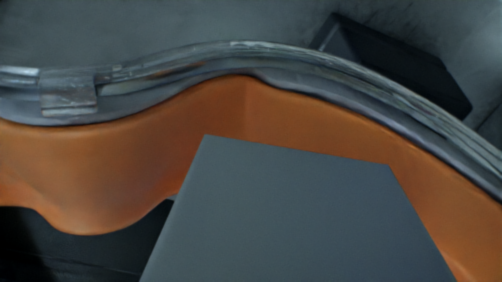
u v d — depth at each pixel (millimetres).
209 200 62
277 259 53
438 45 444
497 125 485
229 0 392
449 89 411
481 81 471
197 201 62
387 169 82
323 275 51
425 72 411
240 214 60
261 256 53
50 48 389
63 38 386
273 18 406
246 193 66
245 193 66
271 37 414
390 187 75
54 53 391
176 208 59
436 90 399
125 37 394
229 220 59
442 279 54
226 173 70
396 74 386
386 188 75
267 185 69
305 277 51
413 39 437
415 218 67
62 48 390
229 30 405
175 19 393
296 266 52
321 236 59
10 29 376
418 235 63
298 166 77
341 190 71
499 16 439
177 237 54
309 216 63
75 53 394
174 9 389
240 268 50
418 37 436
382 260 56
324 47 402
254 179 70
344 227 62
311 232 59
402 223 65
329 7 409
